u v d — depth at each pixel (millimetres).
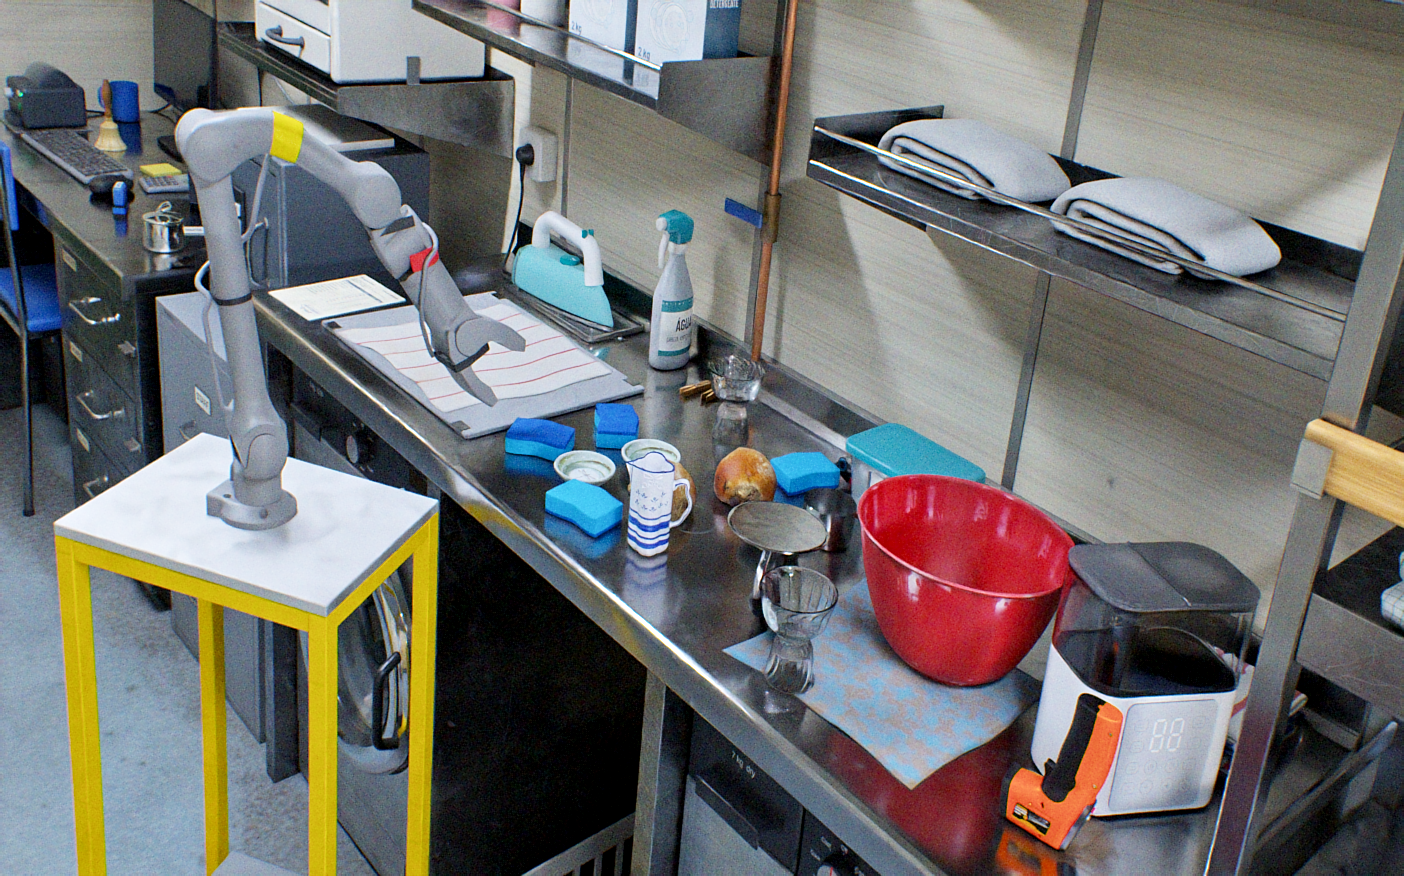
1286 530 1691
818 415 2255
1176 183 1728
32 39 4015
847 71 2119
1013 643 1566
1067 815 1380
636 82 2105
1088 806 1372
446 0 2534
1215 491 1753
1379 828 1588
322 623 1732
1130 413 1828
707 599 1743
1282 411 1671
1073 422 1899
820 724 1537
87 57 4128
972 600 1520
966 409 2040
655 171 2523
